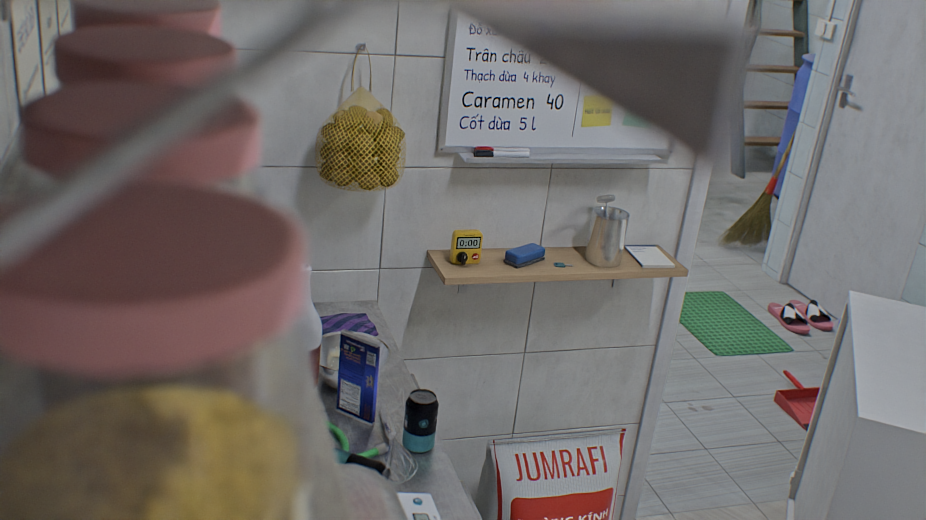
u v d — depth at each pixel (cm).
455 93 206.4
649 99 17.8
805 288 458.9
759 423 346.2
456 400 242.8
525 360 243.7
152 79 53.4
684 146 16.6
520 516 226.3
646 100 17.9
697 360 387.1
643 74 18.0
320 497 51.1
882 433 206.7
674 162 231.5
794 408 358.1
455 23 199.5
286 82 196.0
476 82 206.7
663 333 251.3
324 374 175.1
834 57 429.1
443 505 150.5
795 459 326.5
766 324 425.9
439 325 231.7
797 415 353.4
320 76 197.6
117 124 41.2
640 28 18.0
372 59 199.2
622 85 18.8
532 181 222.4
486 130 212.2
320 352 183.7
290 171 204.4
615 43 19.0
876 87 409.6
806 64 573.3
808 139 448.0
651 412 261.9
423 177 214.0
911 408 212.9
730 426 342.2
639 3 14.5
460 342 235.6
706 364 384.6
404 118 206.7
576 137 219.5
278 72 194.7
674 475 310.4
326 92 199.3
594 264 223.1
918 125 387.4
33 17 119.3
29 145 40.9
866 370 227.9
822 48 436.8
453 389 241.0
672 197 235.7
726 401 358.5
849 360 253.0
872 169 413.3
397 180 212.4
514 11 13.5
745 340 407.2
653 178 231.7
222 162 42.0
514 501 226.6
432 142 211.0
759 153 701.7
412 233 219.1
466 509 150.1
